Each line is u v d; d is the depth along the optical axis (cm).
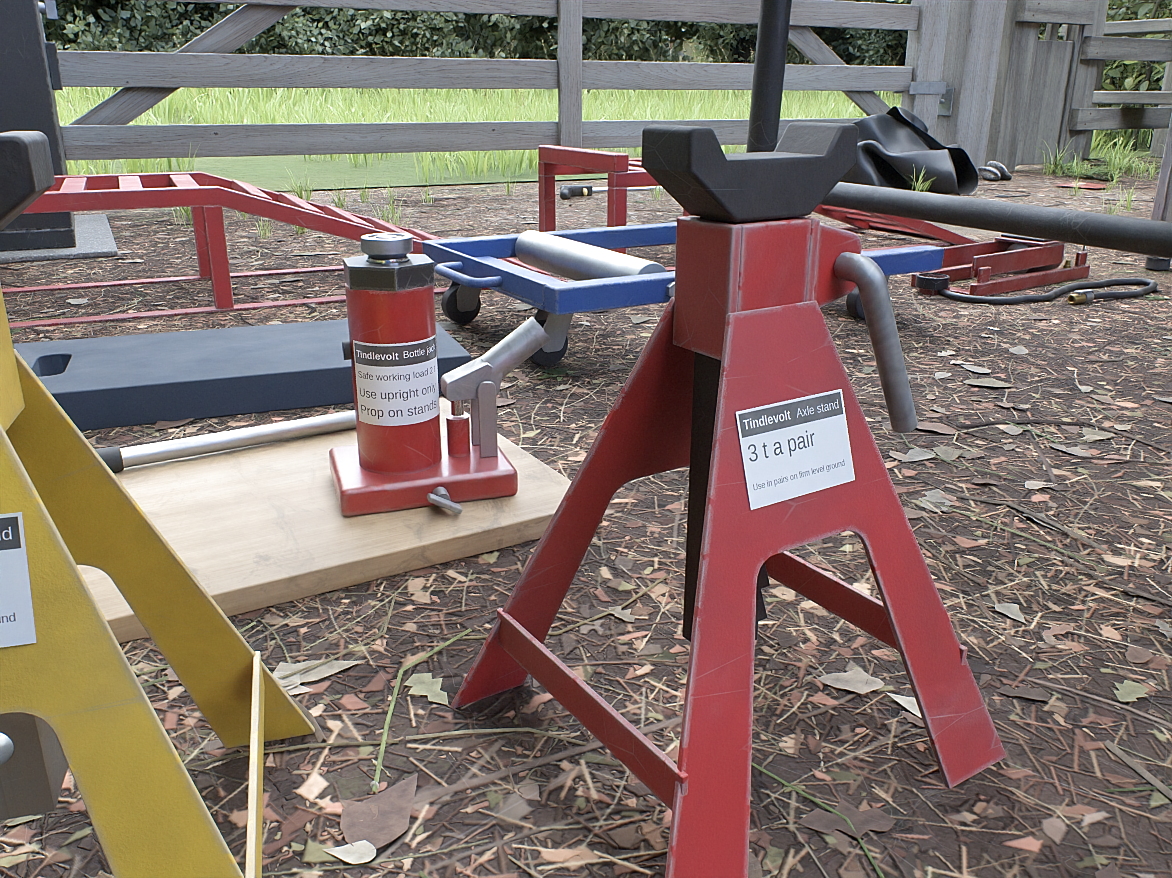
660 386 44.4
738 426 38.7
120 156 252.6
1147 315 139.3
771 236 39.0
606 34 1829.0
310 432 84.1
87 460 36.1
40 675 29.6
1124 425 93.8
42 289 154.1
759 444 39.3
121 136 251.3
